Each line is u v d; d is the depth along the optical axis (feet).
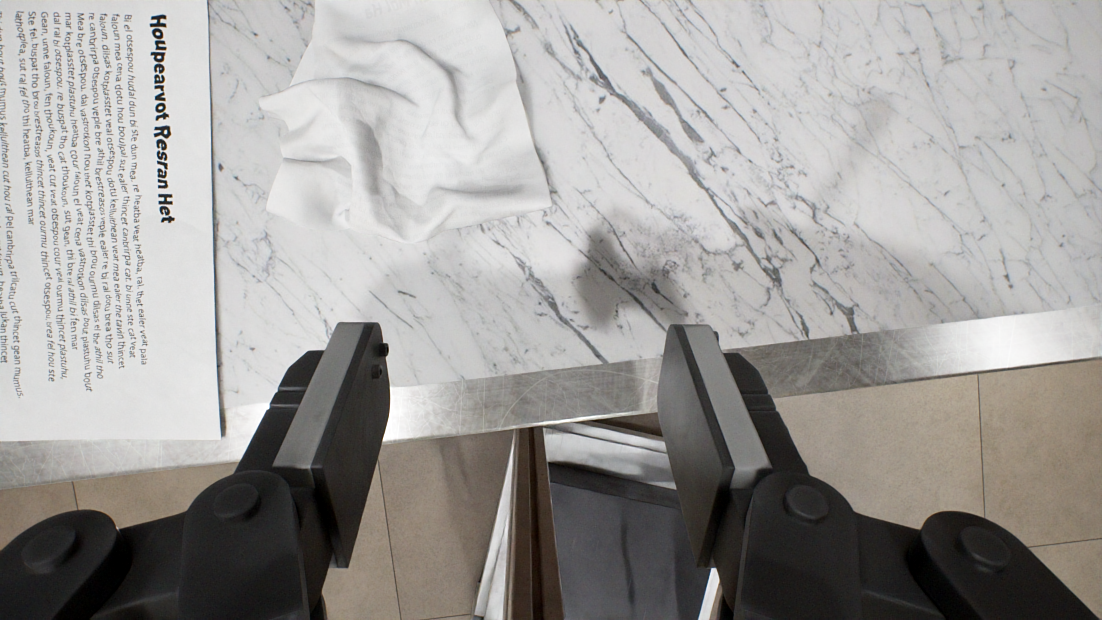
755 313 0.983
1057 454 4.086
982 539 0.232
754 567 0.226
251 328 0.972
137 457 0.992
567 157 0.956
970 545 0.229
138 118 0.925
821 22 0.944
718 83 0.950
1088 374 4.039
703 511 0.299
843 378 0.999
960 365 1.001
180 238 0.943
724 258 0.975
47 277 0.940
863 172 0.966
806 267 0.978
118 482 3.997
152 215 0.938
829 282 0.981
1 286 0.934
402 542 4.066
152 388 0.965
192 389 0.966
